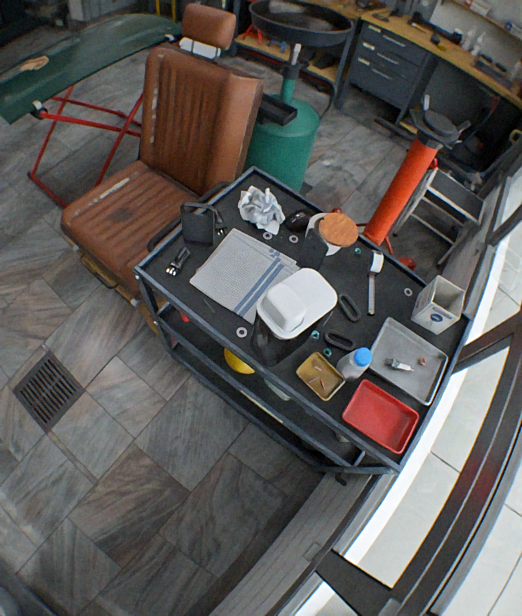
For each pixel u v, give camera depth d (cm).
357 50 215.1
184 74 111.5
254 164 167.8
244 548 128.8
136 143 224.7
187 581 119.0
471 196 170.8
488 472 49.7
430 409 76.8
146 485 136.5
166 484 137.9
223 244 91.9
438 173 174.6
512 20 155.0
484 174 199.4
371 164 239.2
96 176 208.2
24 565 108.3
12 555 109.1
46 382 149.9
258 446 150.1
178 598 114.5
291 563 95.5
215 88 108.6
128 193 144.0
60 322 163.9
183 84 115.0
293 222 95.1
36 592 103.1
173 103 124.2
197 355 110.1
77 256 181.3
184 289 85.8
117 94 251.7
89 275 177.2
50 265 177.1
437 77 236.3
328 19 119.0
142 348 163.8
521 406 53.1
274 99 141.5
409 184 119.4
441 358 83.8
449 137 96.7
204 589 118.1
